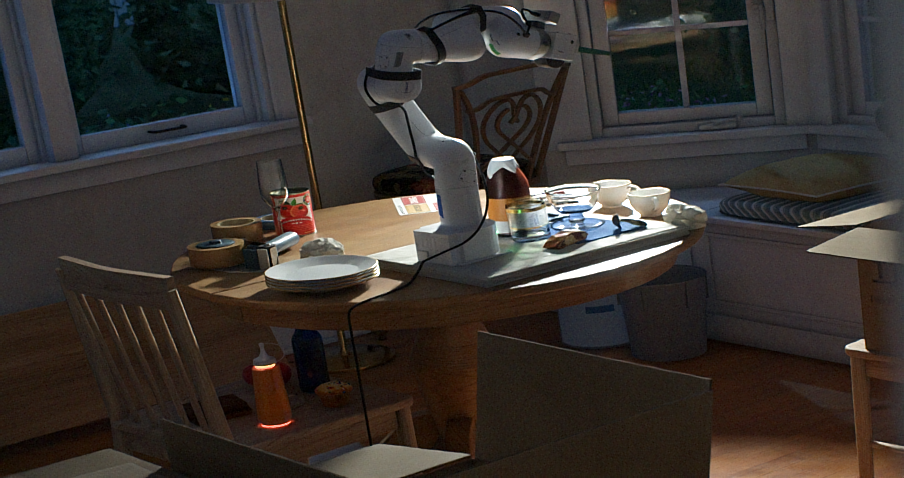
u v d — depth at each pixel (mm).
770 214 5295
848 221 3984
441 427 4292
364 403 3741
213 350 5525
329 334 5981
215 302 3894
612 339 5616
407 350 5806
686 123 5845
